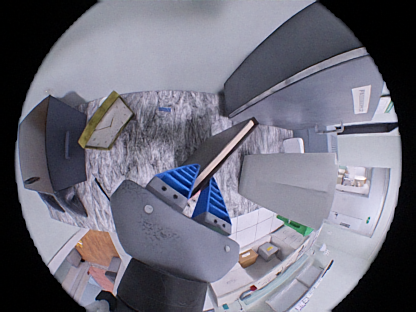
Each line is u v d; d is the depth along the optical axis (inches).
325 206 5.30
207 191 5.15
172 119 13.89
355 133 25.54
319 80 3.44
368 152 21.08
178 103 14.00
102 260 31.57
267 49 5.48
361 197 36.98
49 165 3.08
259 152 18.73
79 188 9.22
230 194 17.10
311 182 7.09
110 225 11.03
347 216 48.62
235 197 17.44
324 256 34.42
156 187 3.21
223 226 3.87
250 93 9.06
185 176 4.92
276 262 53.14
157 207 2.64
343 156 44.31
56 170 4.10
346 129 31.72
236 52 7.46
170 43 5.88
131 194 2.40
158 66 8.66
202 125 15.24
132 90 11.79
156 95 12.93
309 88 4.66
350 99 3.16
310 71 3.23
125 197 2.24
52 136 3.34
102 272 28.86
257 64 7.16
